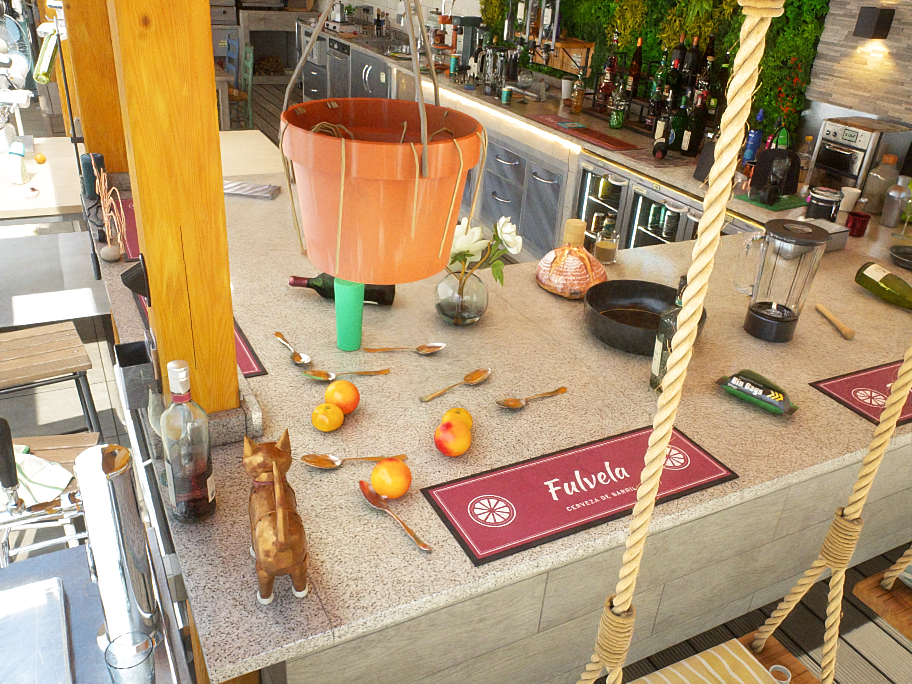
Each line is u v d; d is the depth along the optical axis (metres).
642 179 3.842
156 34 1.183
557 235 4.591
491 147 5.114
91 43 2.670
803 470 1.596
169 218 1.316
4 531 1.061
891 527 2.689
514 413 1.707
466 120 0.515
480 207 5.374
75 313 3.482
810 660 2.311
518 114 4.729
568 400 1.773
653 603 2.154
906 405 1.852
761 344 2.104
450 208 0.468
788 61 3.912
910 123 3.426
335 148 0.436
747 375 1.815
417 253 0.485
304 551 1.150
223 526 1.324
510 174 4.956
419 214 0.468
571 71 5.544
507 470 1.514
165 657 1.215
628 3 4.846
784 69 3.937
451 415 1.596
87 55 2.680
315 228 0.484
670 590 2.166
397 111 0.544
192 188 1.312
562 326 2.118
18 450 1.853
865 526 2.584
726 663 1.459
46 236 4.275
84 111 2.753
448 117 0.530
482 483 1.472
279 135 0.494
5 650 1.203
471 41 5.939
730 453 1.627
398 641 1.704
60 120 5.961
